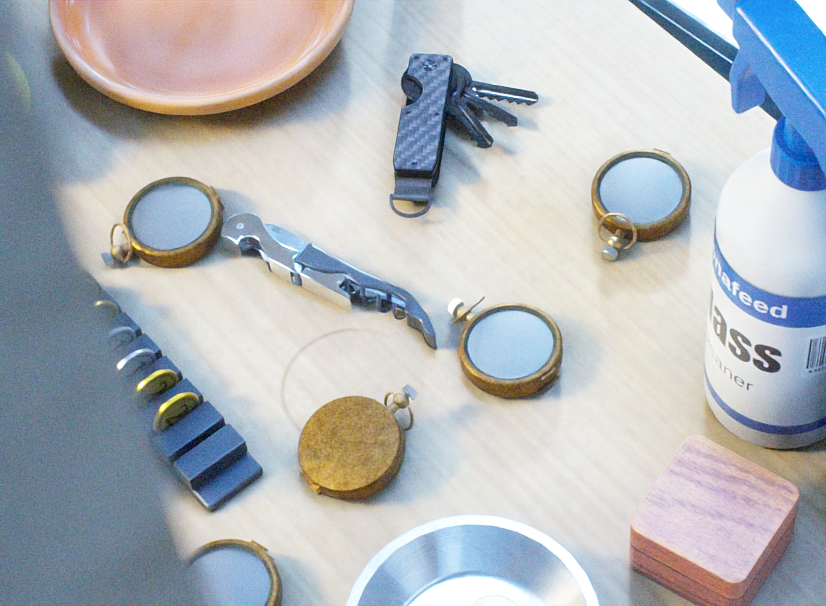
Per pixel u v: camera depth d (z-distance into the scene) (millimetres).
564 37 1127
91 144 1110
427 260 1056
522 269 1049
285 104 1116
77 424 95
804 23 821
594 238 1056
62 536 100
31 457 94
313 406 1015
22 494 96
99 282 89
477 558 954
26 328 88
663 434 993
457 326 1033
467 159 1088
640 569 950
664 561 929
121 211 1086
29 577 101
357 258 1059
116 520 102
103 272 1066
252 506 988
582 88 1107
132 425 98
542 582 944
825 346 911
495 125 1098
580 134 1091
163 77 1121
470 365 1006
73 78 1136
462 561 954
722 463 938
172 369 1013
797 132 832
